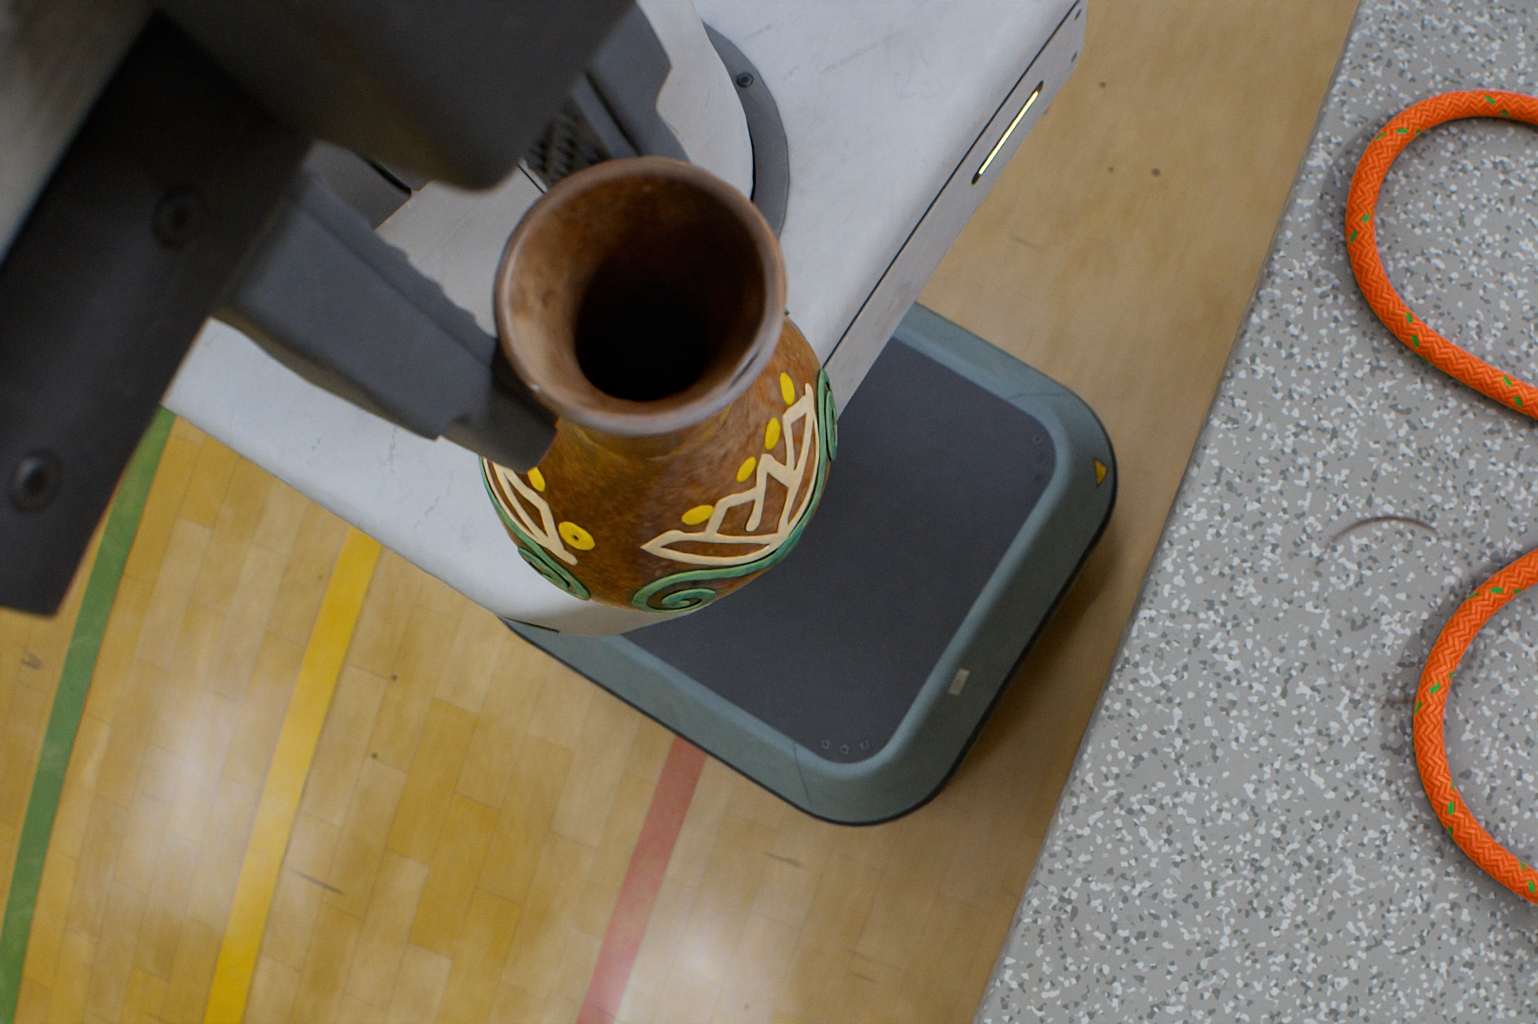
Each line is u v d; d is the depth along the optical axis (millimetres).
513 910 1416
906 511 1101
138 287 75
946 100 396
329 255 106
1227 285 1340
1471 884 477
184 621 1403
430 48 62
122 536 1397
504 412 149
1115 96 1327
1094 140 1332
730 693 1118
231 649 1404
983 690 1164
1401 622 470
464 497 411
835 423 246
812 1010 1413
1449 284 460
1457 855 476
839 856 1400
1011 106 423
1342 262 460
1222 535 470
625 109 135
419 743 1405
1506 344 461
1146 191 1335
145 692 1412
